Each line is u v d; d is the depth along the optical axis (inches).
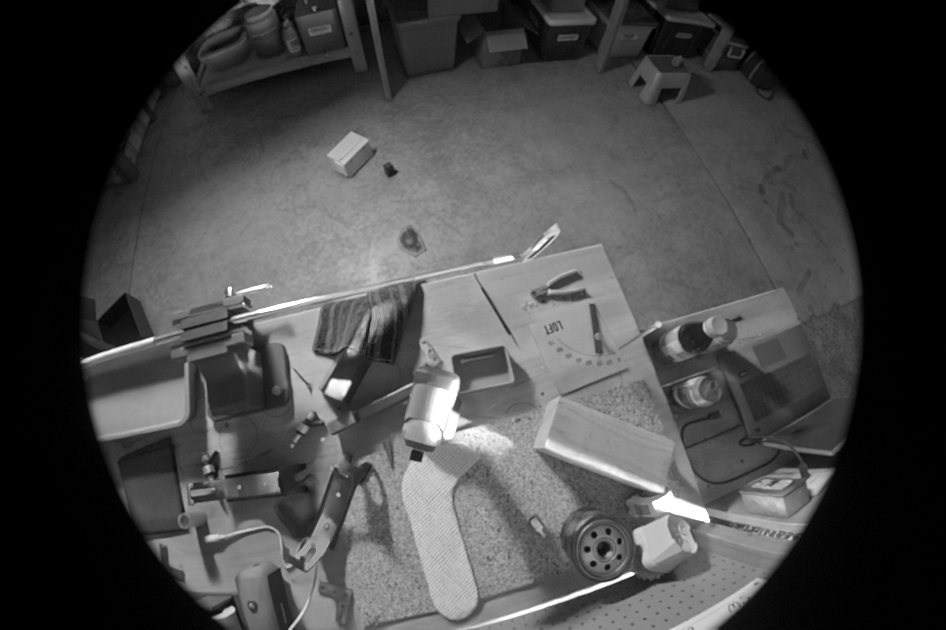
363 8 89.41
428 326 26.82
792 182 80.18
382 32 94.83
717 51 87.82
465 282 28.17
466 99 84.49
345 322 25.47
